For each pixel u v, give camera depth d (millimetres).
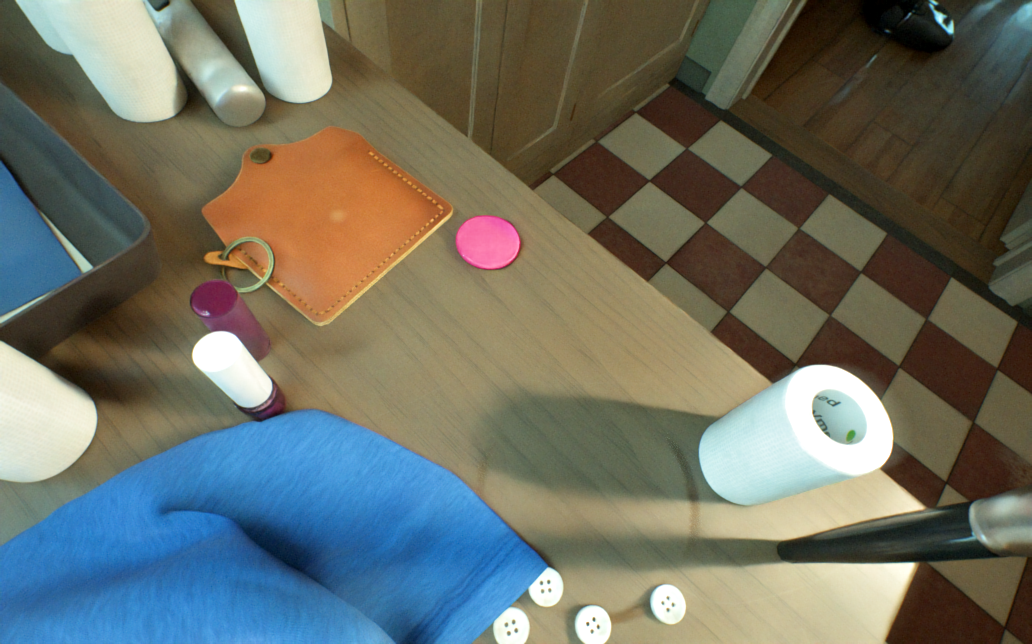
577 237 318
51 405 204
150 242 242
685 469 258
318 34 314
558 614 222
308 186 300
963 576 1076
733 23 1510
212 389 247
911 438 1210
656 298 304
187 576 175
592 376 276
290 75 320
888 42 1996
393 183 311
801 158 1619
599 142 1536
